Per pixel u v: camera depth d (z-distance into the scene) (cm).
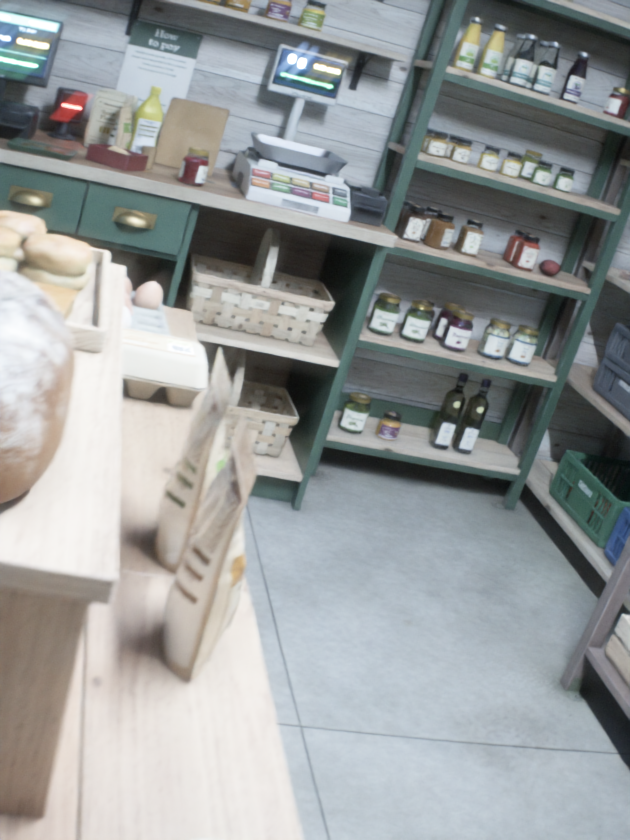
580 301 353.6
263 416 299.1
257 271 306.7
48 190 253.2
